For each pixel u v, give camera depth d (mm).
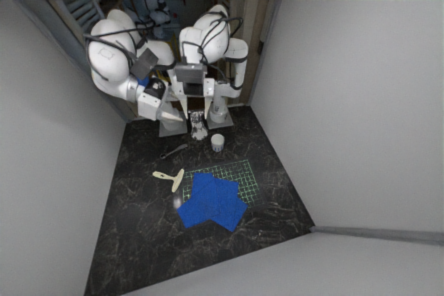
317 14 403
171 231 542
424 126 248
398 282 190
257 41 843
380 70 292
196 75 286
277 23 576
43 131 406
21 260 315
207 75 2829
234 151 773
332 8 361
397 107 277
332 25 369
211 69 2650
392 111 285
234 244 523
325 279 239
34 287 328
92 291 440
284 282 264
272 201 619
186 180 663
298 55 498
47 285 352
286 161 690
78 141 515
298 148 586
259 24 767
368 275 220
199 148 778
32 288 324
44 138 405
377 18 283
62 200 424
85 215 490
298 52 496
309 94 481
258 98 868
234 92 663
